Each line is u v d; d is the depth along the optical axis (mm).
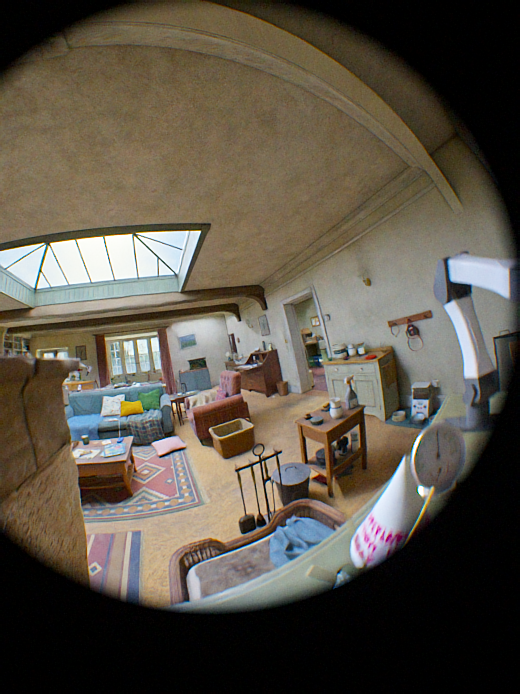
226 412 2455
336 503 816
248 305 5597
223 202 1765
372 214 1918
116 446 1583
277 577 117
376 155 1182
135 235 3115
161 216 1800
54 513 182
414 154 820
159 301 4003
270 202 1847
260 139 1115
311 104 825
